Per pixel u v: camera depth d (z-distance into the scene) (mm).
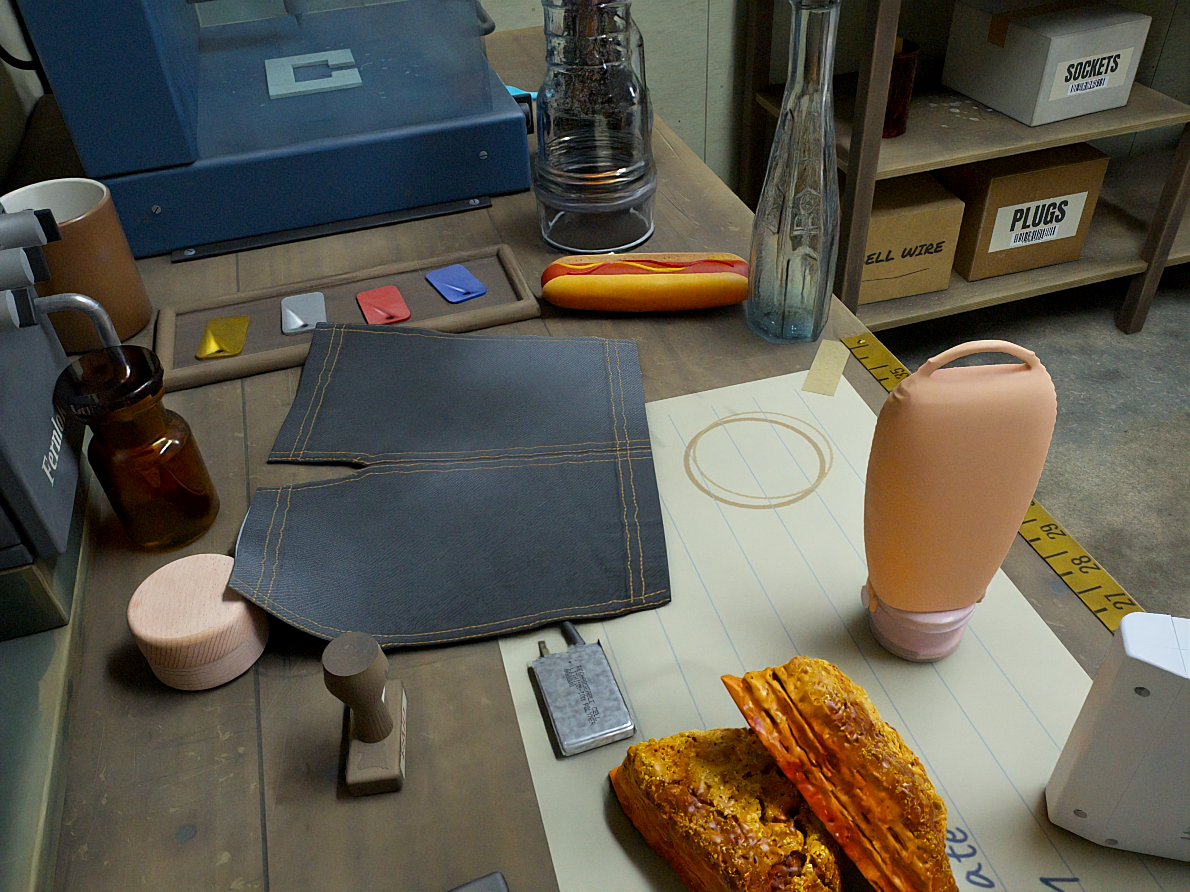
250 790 411
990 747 411
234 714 441
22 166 939
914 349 2237
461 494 542
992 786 397
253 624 451
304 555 496
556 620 466
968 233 2069
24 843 377
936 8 2178
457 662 458
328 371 633
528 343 656
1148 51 2421
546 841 388
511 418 593
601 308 675
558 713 426
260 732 433
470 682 449
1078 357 2186
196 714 442
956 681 437
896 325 2021
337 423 596
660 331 668
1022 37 1853
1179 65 2476
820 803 348
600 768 412
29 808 389
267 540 496
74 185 675
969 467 377
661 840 376
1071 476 1886
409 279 726
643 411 593
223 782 415
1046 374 367
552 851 384
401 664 459
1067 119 1920
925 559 405
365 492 547
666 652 457
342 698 385
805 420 586
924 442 371
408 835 392
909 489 384
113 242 654
